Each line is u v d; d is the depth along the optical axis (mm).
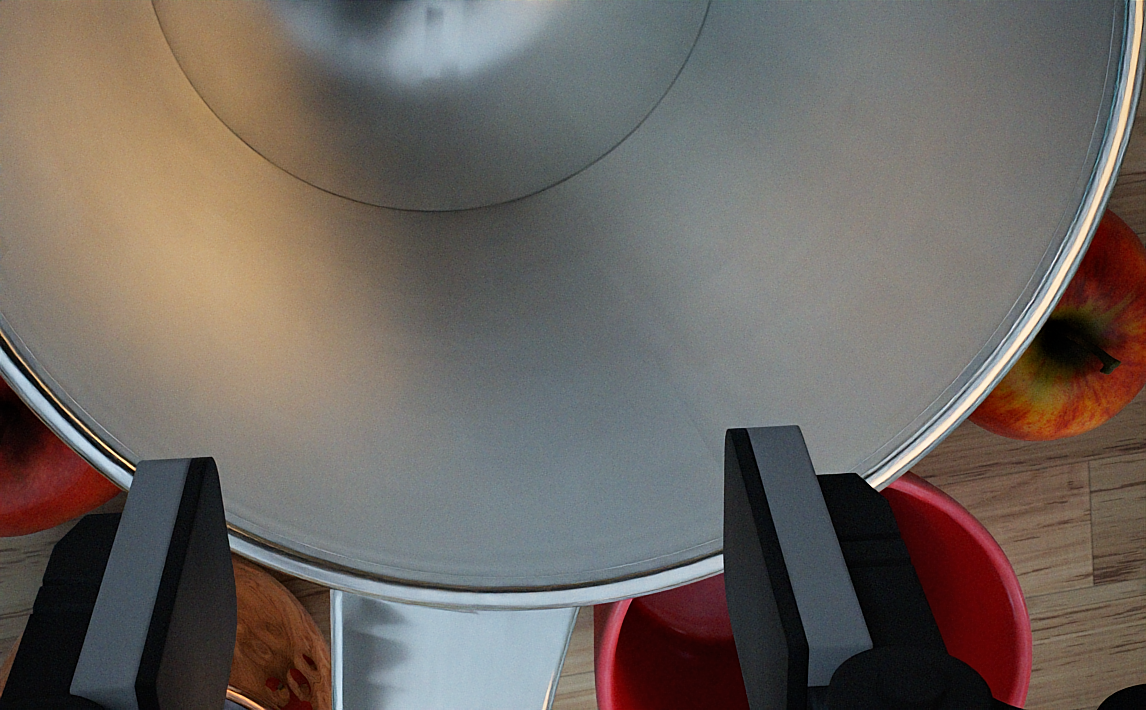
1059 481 520
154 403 269
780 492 158
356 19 446
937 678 131
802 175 355
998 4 285
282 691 421
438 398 332
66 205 296
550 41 454
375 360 347
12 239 260
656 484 286
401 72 451
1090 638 537
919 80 317
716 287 351
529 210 455
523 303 388
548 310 380
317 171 458
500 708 268
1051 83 265
